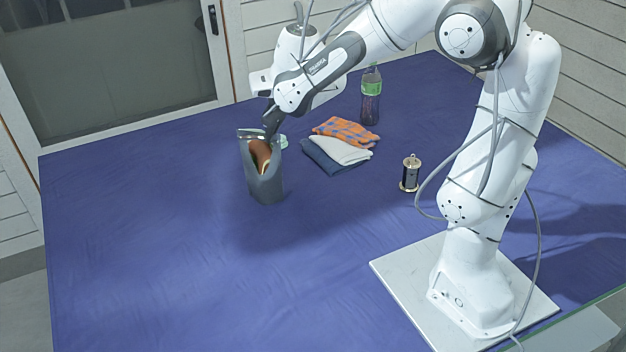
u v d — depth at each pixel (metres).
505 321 1.075
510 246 1.271
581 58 2.012
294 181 1.502
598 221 1.327
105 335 1.114
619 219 1.330
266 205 1.425
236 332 1.107
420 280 1.181
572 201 1.390
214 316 1.142
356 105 1.822
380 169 1.531
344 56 0.884
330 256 1.268
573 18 1.988
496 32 0.697
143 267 1.263
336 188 1.470
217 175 1.538
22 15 1.647
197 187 1.497
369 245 1.292
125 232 1.362
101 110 1.963
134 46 1.873
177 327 1.123
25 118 1.844
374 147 1.620
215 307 1.161
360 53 0.868
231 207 1.424
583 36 1.973
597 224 1.319
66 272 1.260
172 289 1.206
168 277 1.235
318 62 0.920
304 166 1.557
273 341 1.087
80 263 1.281
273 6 2.028
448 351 1.037
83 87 1.877
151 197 1.470
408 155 1.580
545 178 1.470
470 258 1.029
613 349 1.692
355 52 0.870
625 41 1.825
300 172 1.534
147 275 1.242
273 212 1.401
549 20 2.093
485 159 0.853
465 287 1.056
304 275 1.224
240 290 1.196
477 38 0.702
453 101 1.819
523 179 0.932
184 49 1.969
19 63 1.728
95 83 1.889
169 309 1.161
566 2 1.994
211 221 1.383
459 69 2.004
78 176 1.560
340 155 1.528
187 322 1.132
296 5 2.047
